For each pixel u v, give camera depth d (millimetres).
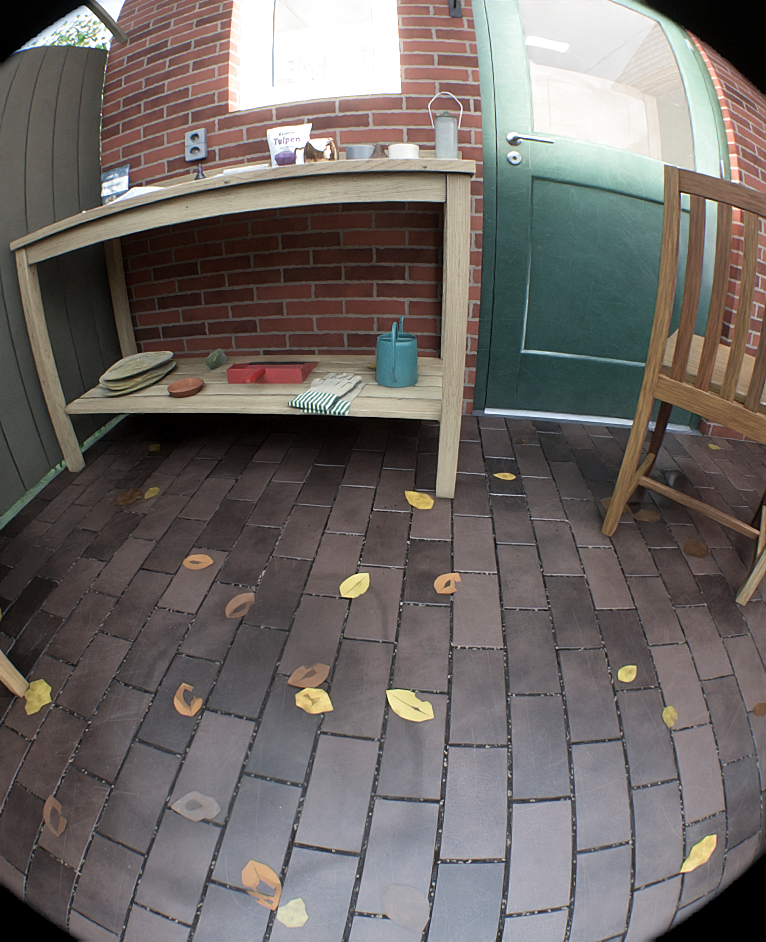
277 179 832
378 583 955
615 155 1086
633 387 1546
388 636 831
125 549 1048
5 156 762
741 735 504
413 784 570
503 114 1095
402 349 1214
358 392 1242
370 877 434
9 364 1092
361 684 739
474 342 1515
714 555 939
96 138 1164
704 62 615
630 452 923
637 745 565
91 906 289
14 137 752
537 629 821
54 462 1365
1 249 928
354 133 1167
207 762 593
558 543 1038
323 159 946
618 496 987
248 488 1282
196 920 336
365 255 1404
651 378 818
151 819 484
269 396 1247
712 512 960
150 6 769
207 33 926
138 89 1067
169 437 1587
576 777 542
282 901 392
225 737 638
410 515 1160
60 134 964
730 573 875
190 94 1097
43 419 1290
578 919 308
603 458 1381
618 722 616
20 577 931
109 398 1328
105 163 1256
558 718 645
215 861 440
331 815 526
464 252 870
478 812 517
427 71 1002
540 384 1615
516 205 1276
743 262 557
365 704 703
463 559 1010
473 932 332
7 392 1102
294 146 1110
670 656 711
